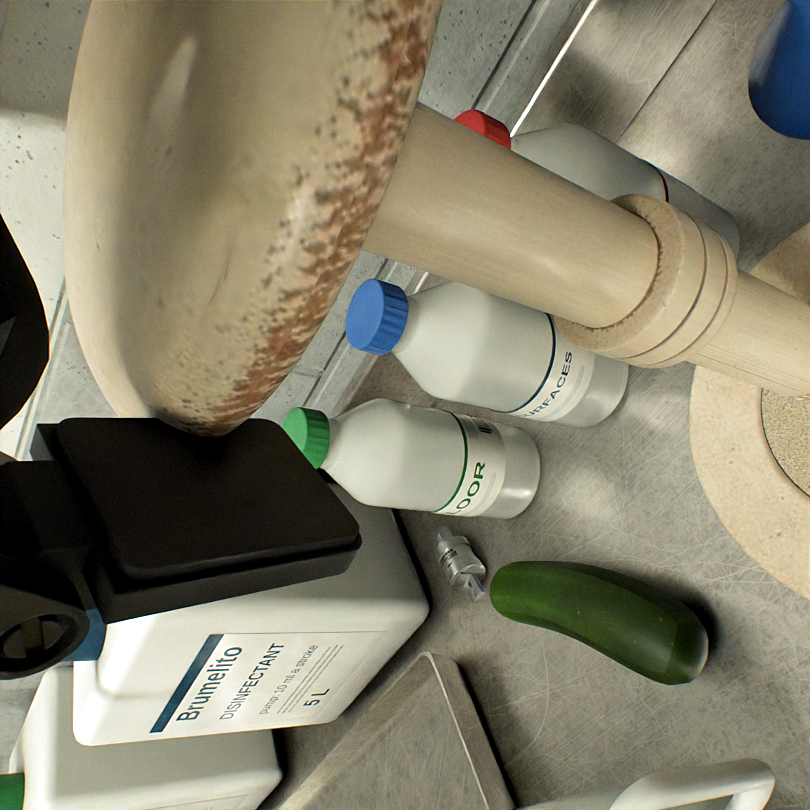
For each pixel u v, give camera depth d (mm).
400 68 73
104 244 95
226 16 75
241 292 81
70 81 358
